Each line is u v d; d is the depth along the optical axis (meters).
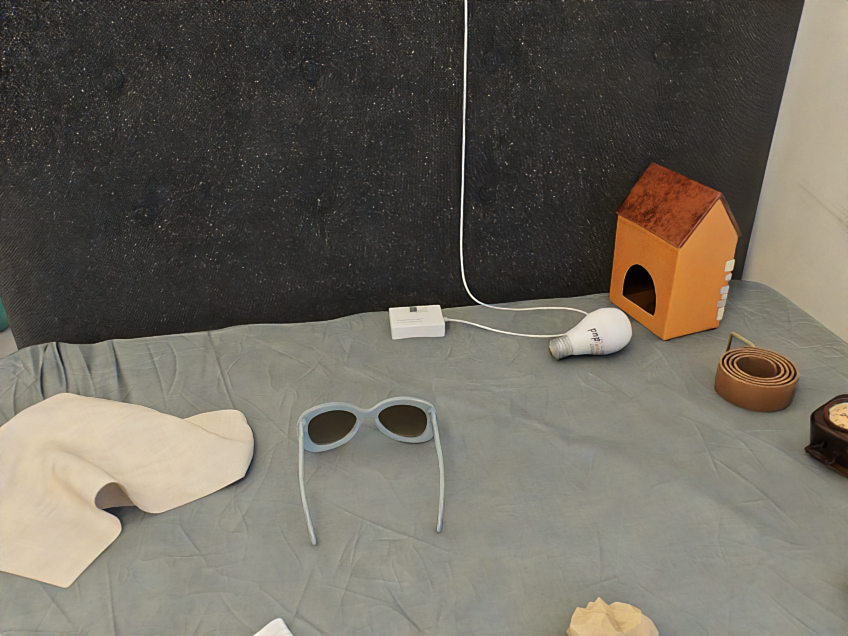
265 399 0.874
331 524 0.700
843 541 0.680
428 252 1.083
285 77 0.938
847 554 0.665
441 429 0.823
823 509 0.714
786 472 0.755
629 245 1.011
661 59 1.018
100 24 0.873
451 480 0.751
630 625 0.546
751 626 0.599
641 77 1.018
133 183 0.969
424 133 0.997
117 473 0.755
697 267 0.941
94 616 0.615
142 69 0.903
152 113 0.926
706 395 0.875
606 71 1.000
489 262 1.111
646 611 0.611
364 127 0.979
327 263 1.066
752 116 1.078
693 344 0.975
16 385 0.913
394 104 0.971
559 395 0.878
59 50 0.875
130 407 0.804
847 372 0.914
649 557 0.661
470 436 0.811
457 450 0.793
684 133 1.064
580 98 1.012
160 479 0.753
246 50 0.909
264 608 0.619
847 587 0.630
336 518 0.707
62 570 0.657
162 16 0.876
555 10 0.950
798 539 0.676
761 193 1.237
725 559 0.658
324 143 0.983
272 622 0.597
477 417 0.834
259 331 1.021
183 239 1.010
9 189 0.947
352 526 0.697
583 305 1.074
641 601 0.620
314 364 0.945
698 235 0.917
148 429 0.783
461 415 0.841
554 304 1.078
